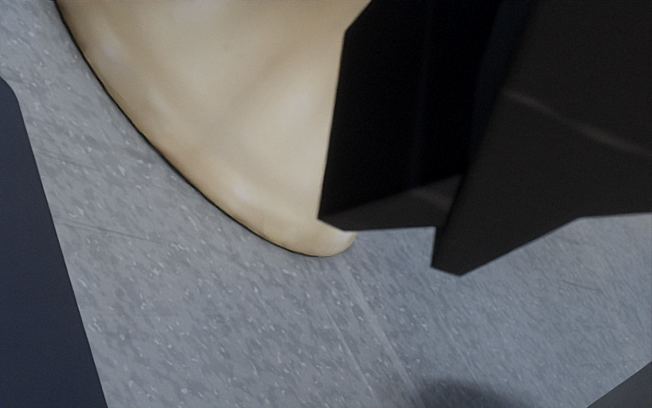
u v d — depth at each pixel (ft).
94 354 0.699
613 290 1.406
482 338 1.070
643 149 0.177
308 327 0.879
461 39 0.214
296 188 0.917
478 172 0.196
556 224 0.205
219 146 0.892
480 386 1.007
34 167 0.680
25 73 0.838
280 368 0.820
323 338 0.883
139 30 0.906
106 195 0.811
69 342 0.606
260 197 0.901
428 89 0.216
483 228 0.213
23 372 0.573
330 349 0.880
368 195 0.219
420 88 0.218
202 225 0.869
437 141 0.208
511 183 0.196
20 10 0.887
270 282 0.883
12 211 0.644
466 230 0.215
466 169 0.199
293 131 0.911
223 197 0.894
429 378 0.955
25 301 0.606
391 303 0.992
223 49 0.903
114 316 0.734
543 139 0.182
